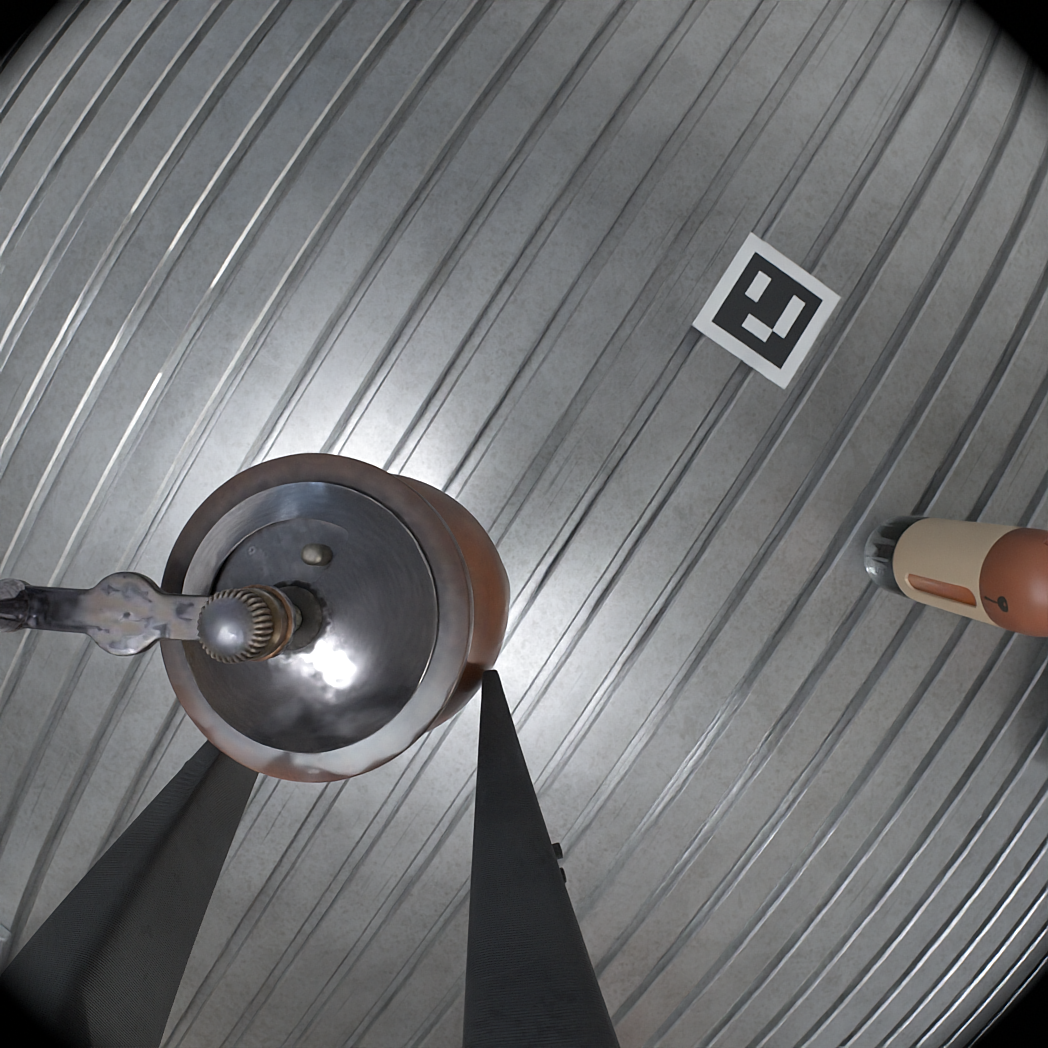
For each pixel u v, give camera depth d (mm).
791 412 368
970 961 398
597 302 355
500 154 347
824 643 374
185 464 369
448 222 349
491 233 350
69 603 95
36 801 373
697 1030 395
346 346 354
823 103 347
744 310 356
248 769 133
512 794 102
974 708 380
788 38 343
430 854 388
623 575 368
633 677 373
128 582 95
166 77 341
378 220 349
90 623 95
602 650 371
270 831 377
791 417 364
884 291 357
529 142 358
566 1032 63
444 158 358
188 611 95
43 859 386
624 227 363
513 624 381
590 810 392
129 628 95
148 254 347
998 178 352
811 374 372
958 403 363
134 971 83
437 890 382
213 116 341
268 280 350
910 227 354
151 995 86
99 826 375
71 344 350
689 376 359
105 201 344
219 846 116
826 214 353
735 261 354
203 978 385
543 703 373
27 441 354
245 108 341
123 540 360
